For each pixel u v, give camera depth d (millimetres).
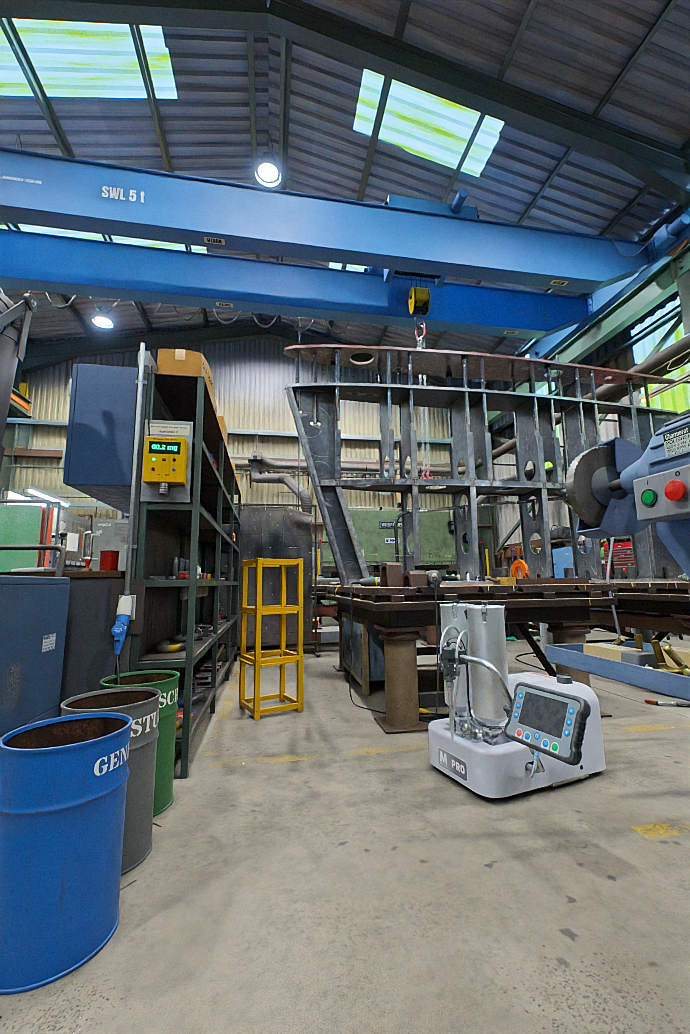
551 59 5499
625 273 6216
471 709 1951
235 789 1796
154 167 7195
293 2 5272
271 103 6575
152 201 5093
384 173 7291
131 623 1950
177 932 1066
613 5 4957
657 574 4146
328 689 3450
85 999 901
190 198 5186
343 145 6973
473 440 4096
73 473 2040
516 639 6103
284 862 1323
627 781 1822
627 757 2065
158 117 6442
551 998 887
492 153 6669
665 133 6010
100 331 10870
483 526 11958
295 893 1191
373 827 1503
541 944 1016
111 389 2132
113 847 1075
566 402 4150
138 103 6242
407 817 1563
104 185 5018
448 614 2005
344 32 5397
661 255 6144
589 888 1197
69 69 5701
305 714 2802
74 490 10336
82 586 1963
